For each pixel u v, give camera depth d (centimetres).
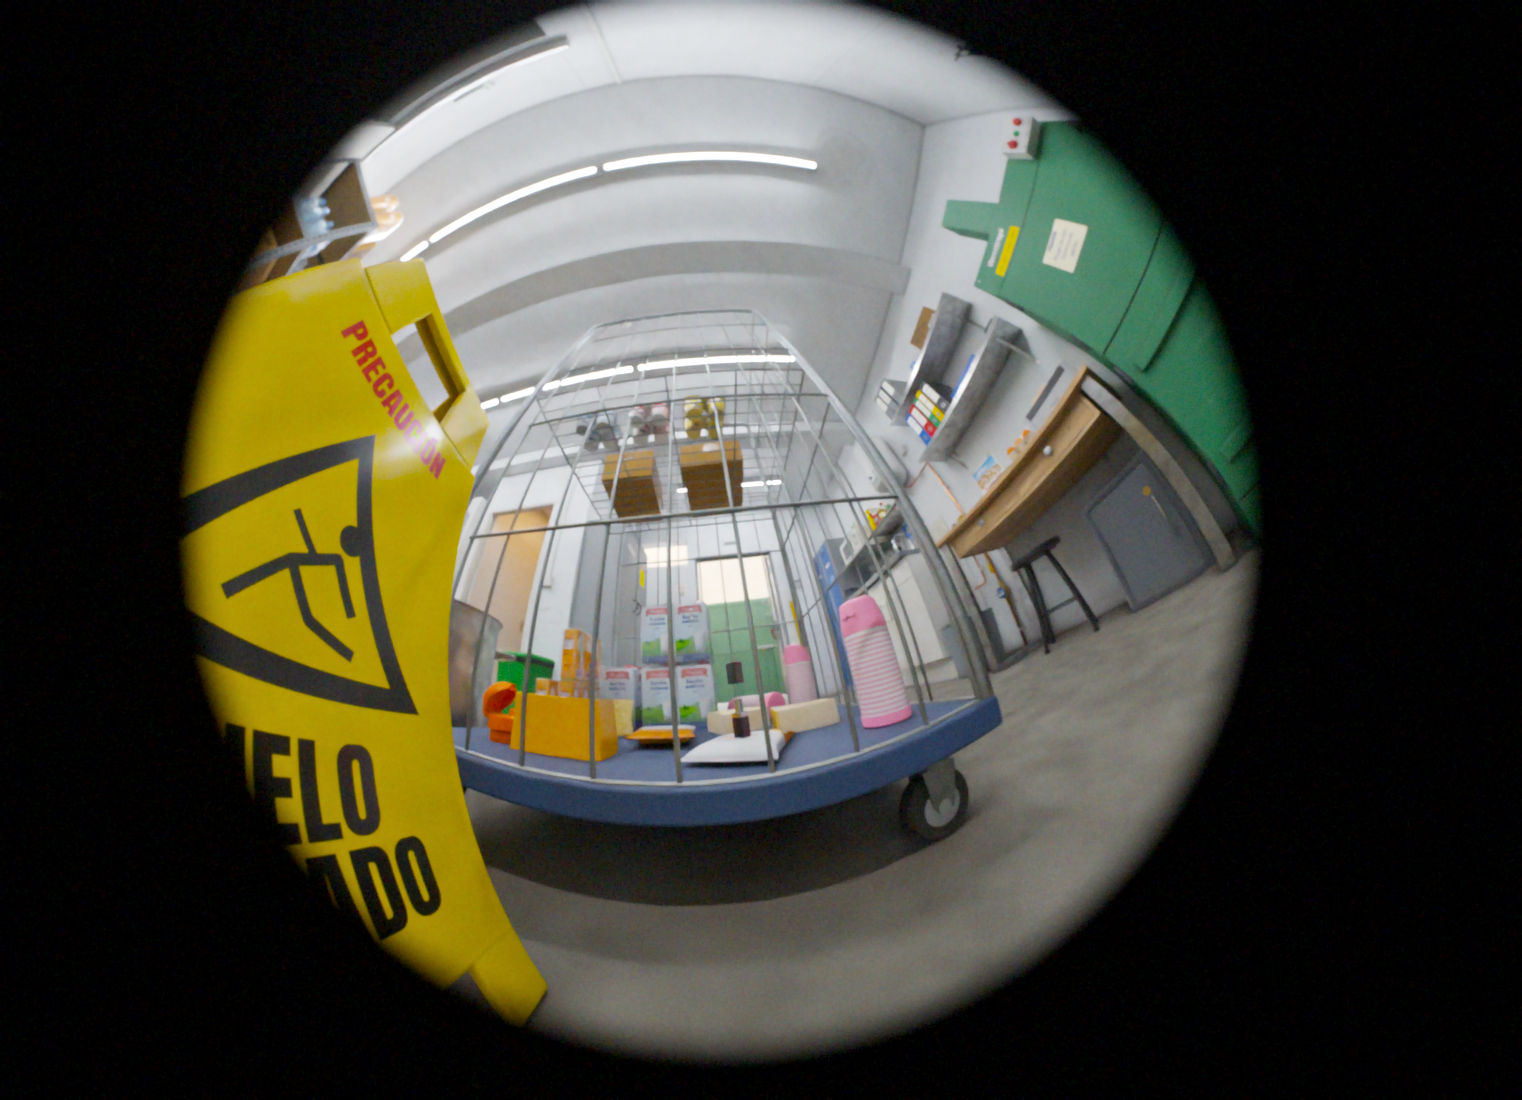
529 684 124.2
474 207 70.5
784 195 109.0
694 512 34.9
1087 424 39.0
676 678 64.6
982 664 21.2
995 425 114.7
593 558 216.8
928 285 127.6
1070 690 25.7
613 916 9.1
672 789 17.3
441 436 19.0
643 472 92.5
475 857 5.7
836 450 331.7
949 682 109.4
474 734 25.8
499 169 55.2
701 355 219.3
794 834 24.9
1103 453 48.3
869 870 13.2
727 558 388.0
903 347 179.9
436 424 18.1
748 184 102.6
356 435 8.3
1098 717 12.5
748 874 17.0
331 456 6.3
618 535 230.0
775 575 363.0
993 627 98.8
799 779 17.4
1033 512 82.5
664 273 144.8
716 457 92.5
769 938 7.1
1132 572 30.1
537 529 33.8
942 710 22.8
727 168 92.1
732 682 31.1
